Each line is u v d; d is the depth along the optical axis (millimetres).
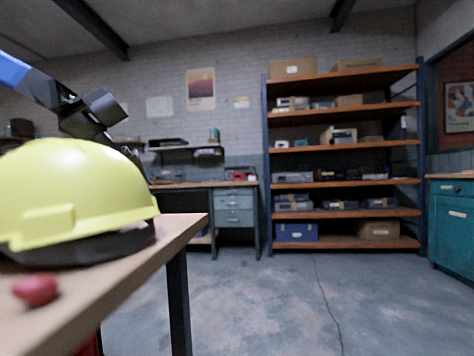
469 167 1605
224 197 1851
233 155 2398
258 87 2322
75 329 134
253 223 1827
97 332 701
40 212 184
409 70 1739
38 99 320
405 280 1365
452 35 1686
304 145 1933
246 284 1421
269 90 2034
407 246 1725
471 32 1528
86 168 221
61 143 232
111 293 168
